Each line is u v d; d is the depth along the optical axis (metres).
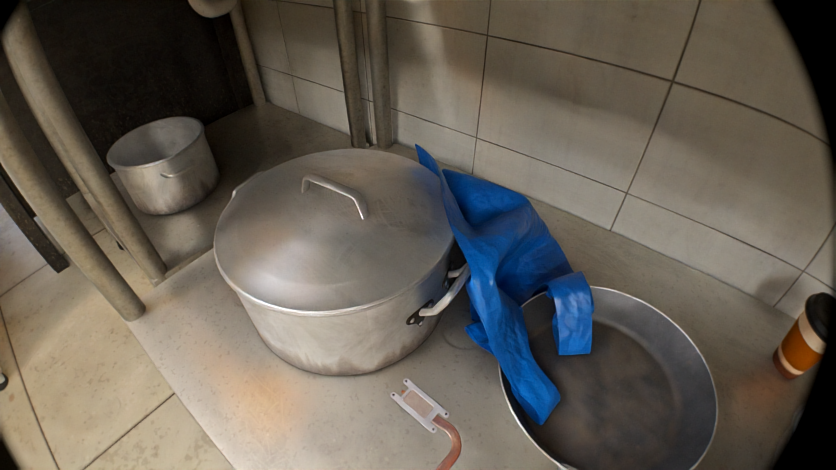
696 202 0.559
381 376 0.489
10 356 0.767
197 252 0.715
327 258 0.416
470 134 0.780
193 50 1.037
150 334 0.544
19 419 0.658
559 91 0.611
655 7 0.455
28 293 0.908
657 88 0.511
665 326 0.475
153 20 0.918
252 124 1.074
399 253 0.423
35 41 0.387
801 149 0.416
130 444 0.642
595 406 0.441
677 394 0.440
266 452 0.424
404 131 0.900
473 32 0.651
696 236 0.587
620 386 0.457
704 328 0.509
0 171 0.773
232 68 1.117
